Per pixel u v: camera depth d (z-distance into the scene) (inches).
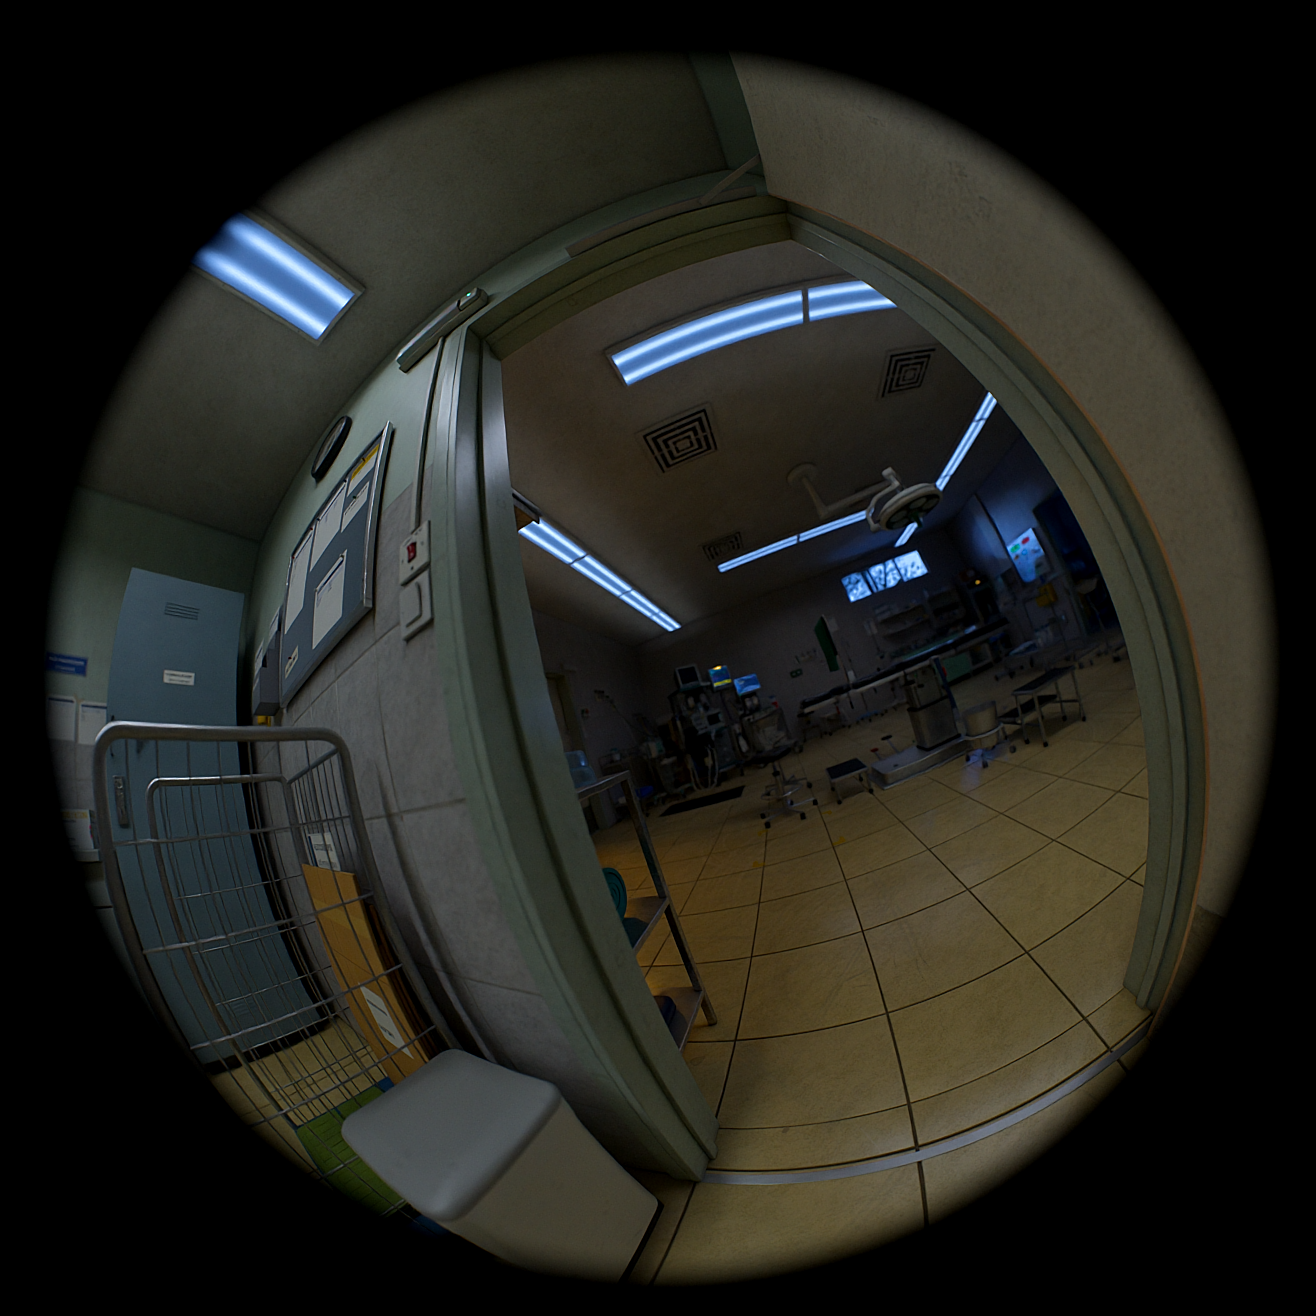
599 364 63.52
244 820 27.22
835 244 15.76
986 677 167.58
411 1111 5.39
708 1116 13.46
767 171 11.06
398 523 20.77
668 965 43.89
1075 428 8.48
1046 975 11.93
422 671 17.66
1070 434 8.92
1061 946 13.24
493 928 14.65
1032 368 9.00
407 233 16.46
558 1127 7.23
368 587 20.17
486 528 19.86
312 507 32.02
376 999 13.44
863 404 91.03
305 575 26.80
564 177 16.88
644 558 164.28
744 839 94.58
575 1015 12.22
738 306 52.31
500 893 14.07
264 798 32.32
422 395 23.90
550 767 18.96
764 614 271.72
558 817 17.16
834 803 95.19
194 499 26.96
